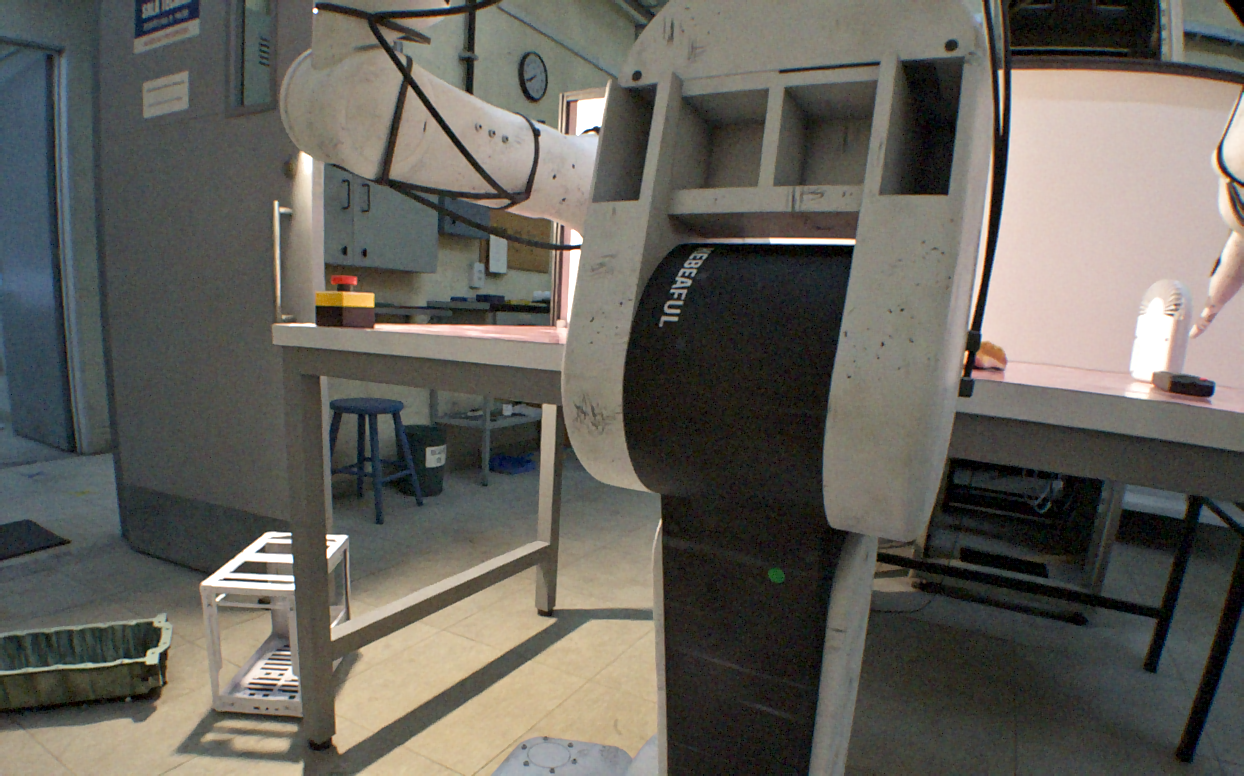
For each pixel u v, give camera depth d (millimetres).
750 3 355
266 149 1721
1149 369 896
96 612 1873
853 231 376
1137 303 1187
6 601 1893
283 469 1926
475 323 3315
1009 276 1296
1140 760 1381
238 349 1908
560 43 3873
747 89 361
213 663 1421
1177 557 1699
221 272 1878
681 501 441
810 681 443
